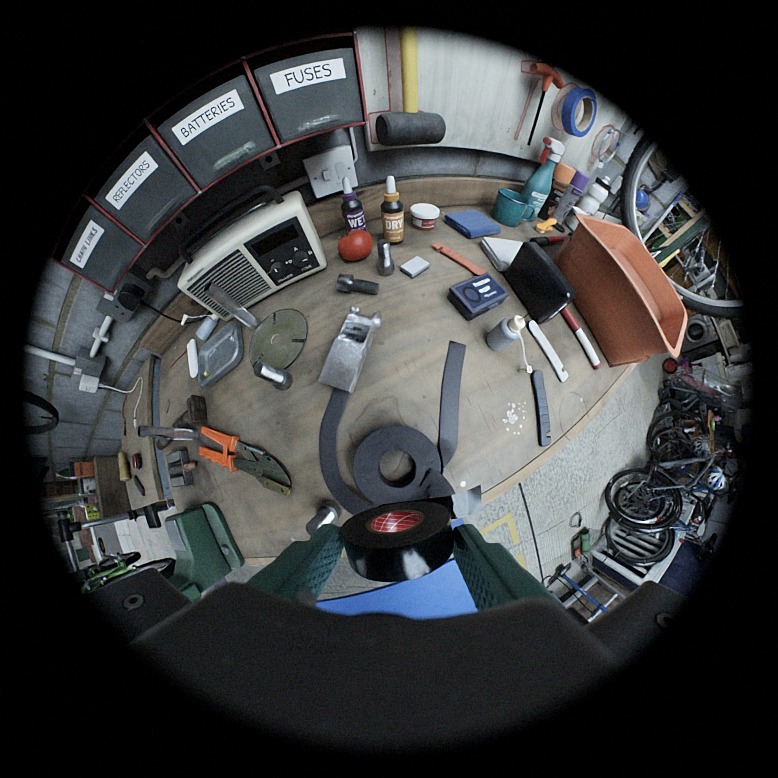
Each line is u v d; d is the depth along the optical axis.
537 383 0.234
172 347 0.319
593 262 0.168
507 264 0.265
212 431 0.245
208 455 0.237
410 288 0.284
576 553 0.764
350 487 0.232
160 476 0.241
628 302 0.138
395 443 0.216
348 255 0.275
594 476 0.921
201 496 0.236
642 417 0.931
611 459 0.921
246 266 0.211
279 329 0.284
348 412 0.252
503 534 0.932
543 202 0.253
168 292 0.224
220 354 0.286
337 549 0.074
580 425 0.221
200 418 0.247
